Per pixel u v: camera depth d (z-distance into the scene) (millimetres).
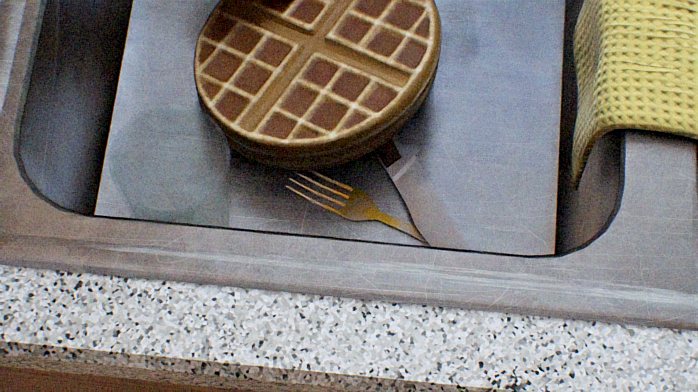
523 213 962
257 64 948
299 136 910
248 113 929
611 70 795
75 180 915
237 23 971
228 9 985
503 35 1016
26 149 798
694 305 746
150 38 1011
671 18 804
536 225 956
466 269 754
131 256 753
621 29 804
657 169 778
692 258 758
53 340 738
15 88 793
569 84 981
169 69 1002
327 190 967
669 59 793
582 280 752
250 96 935
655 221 766
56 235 759
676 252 759
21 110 790
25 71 798
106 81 974
